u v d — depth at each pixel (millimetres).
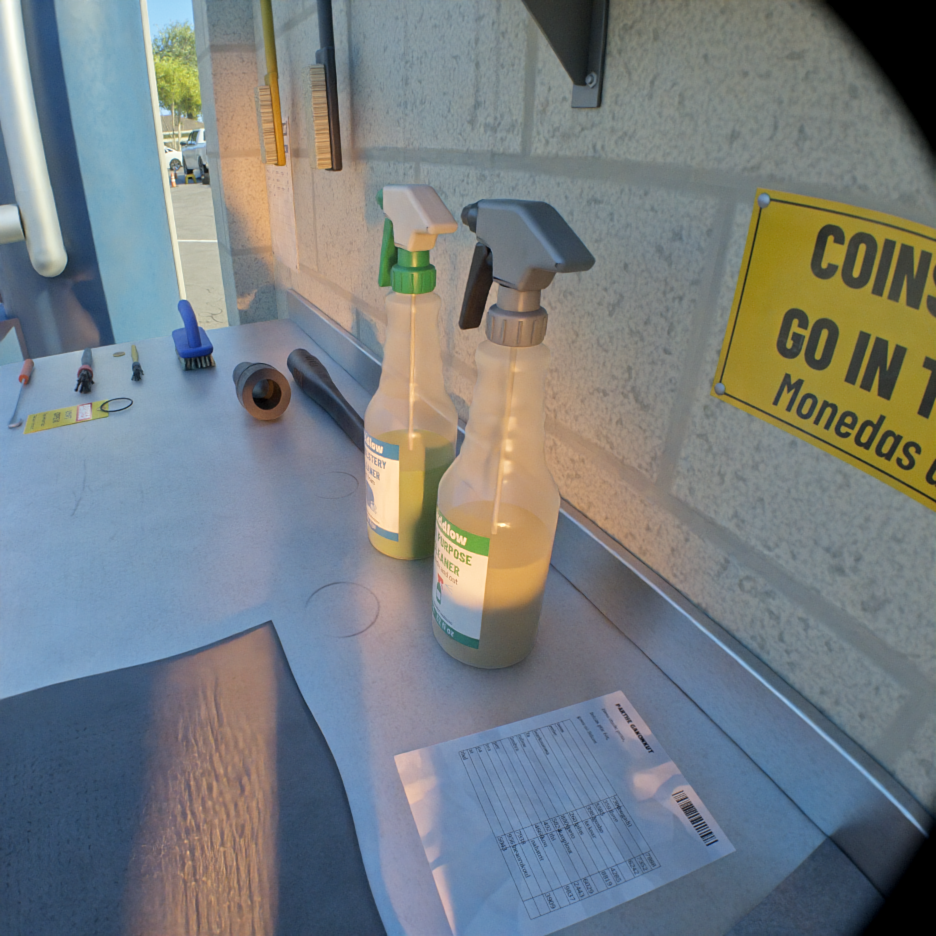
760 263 298
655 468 408
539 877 302
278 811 337
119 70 1942
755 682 340
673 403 381
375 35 648
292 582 518
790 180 271
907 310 231
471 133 524
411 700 408
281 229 1212
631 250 385
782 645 334
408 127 629
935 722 244
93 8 1776
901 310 233
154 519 608
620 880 297
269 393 833
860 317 254
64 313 2176
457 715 396
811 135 253
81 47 1800
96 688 416
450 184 578
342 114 791
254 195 1268
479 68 488
